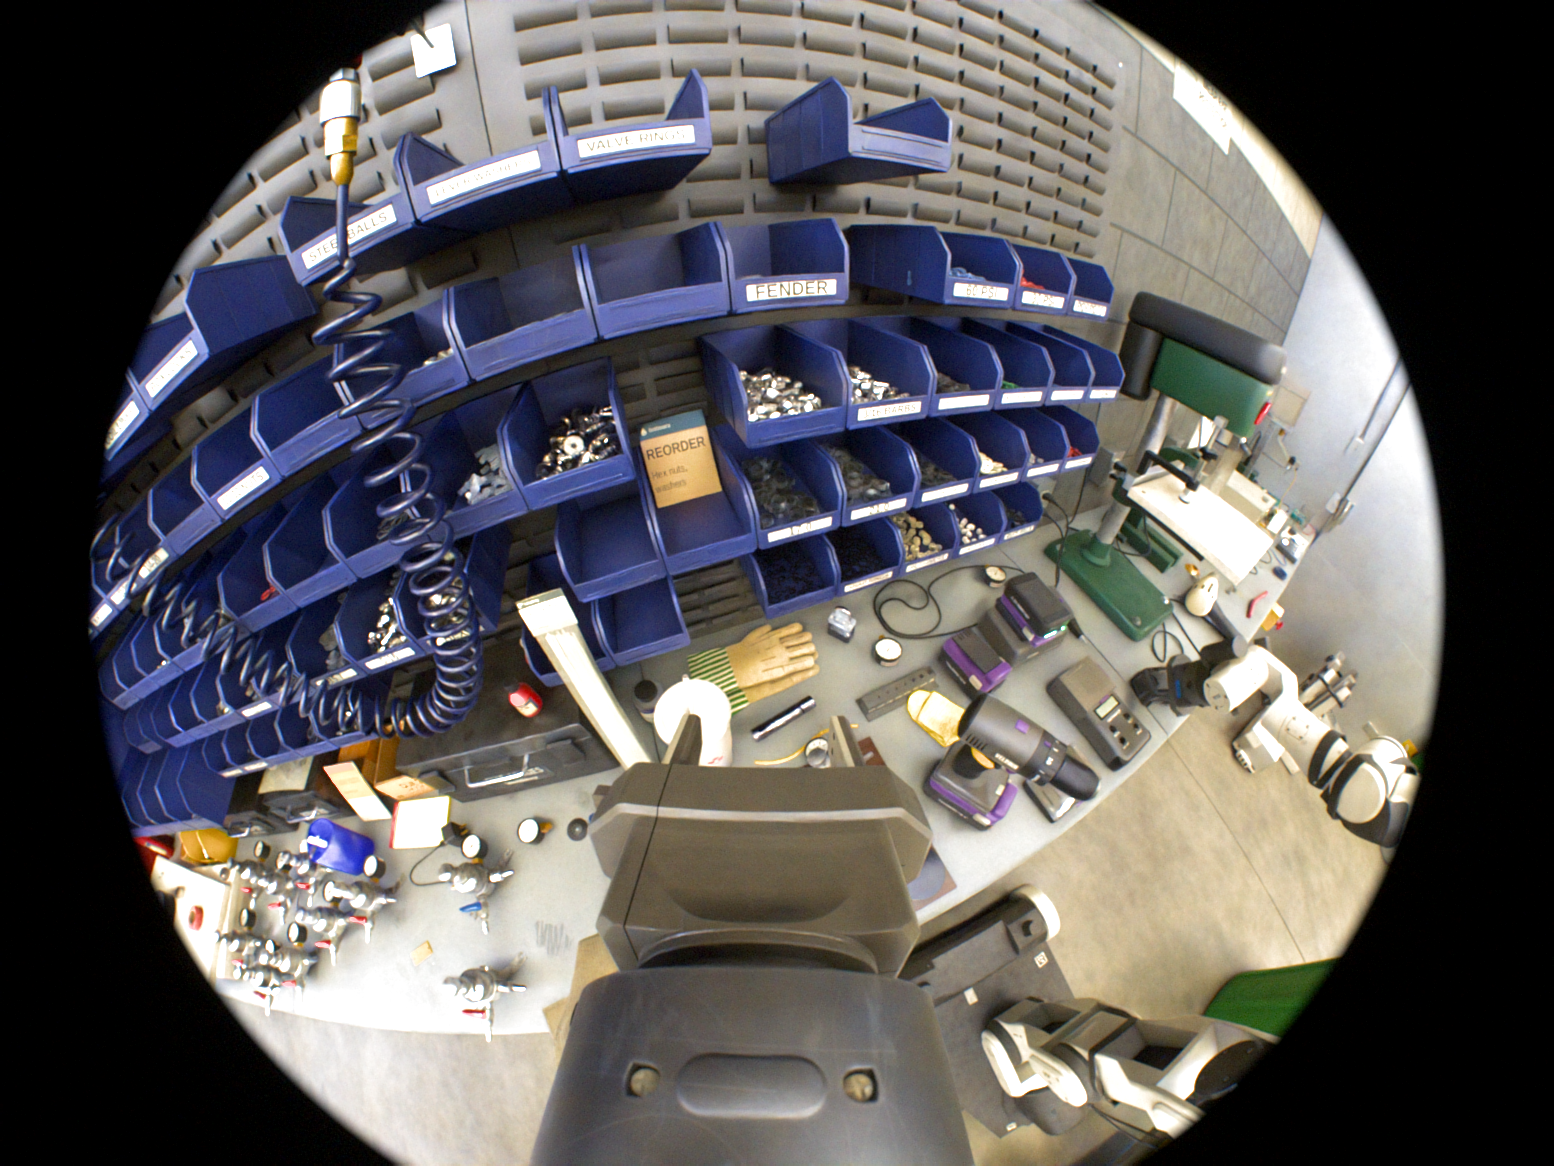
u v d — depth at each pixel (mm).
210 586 240
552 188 190
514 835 564
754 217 355
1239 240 455
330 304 232
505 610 613
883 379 451
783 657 769
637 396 462
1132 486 620
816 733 683
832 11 171
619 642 540
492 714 537
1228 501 997
